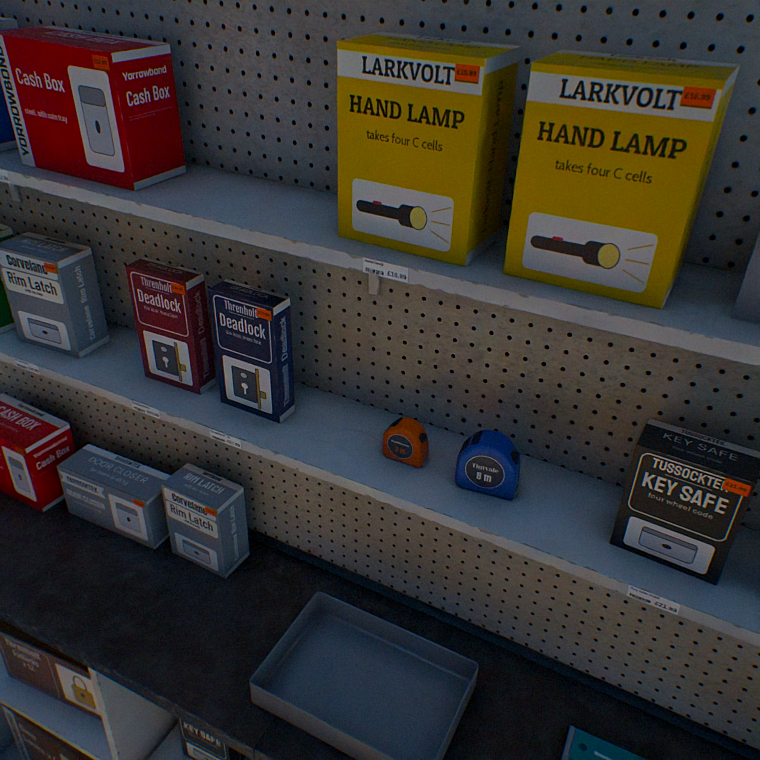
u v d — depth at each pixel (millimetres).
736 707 1052
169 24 959
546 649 1180
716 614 790
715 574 817
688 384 856
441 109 698
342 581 1329
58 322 1175
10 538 1402
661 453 782
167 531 1405
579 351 901
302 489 1281
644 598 819
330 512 1275
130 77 883
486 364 974
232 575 1335
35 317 1193
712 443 798
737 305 670
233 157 1010
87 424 1506
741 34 678
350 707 1116
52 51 889
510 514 910
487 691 1150
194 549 1334
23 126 974
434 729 1090
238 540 1327
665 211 647
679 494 793
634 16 709
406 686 1148
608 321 684
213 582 1320
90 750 1483
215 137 1009
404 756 1055
